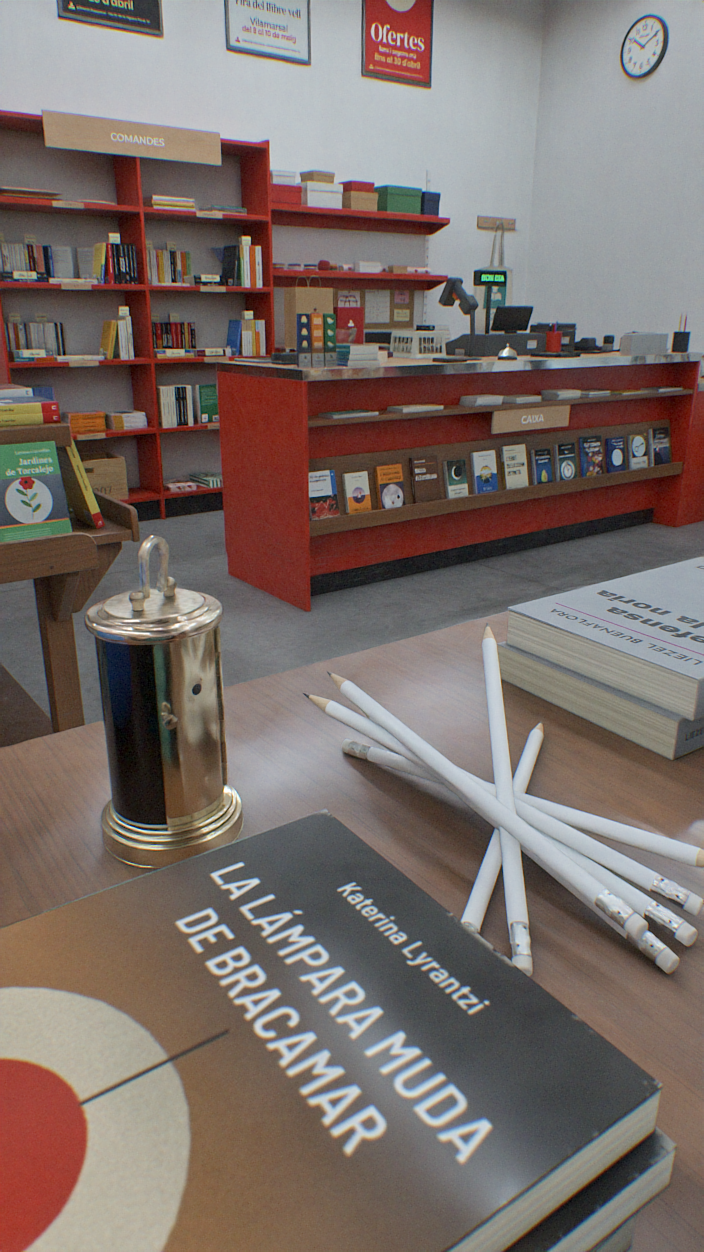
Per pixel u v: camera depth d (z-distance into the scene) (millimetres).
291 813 374
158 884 232
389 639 3025
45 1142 160
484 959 205
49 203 3999
